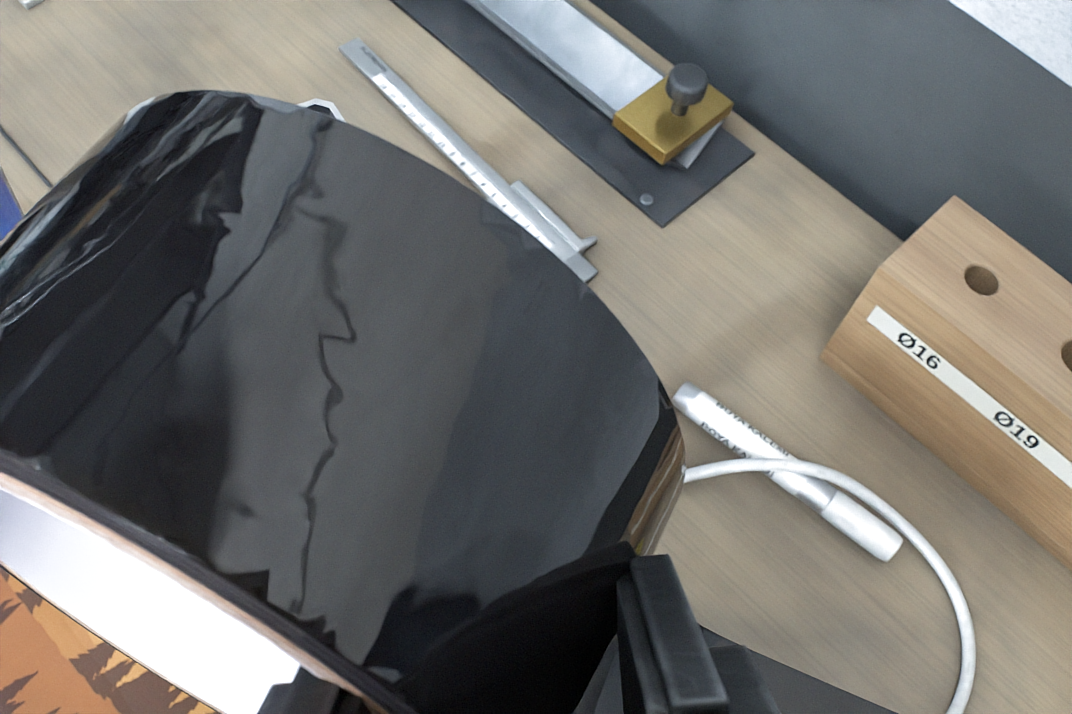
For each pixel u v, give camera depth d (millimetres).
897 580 523
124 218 109
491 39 688
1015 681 502
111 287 102
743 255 620
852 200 678
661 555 127
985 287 525
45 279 105
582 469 114
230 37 670
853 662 499
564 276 116
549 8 682
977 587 525
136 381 96
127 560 165
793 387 576
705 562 518
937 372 523
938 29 558
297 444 96
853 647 503
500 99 666
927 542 529
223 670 167
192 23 673
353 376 100
